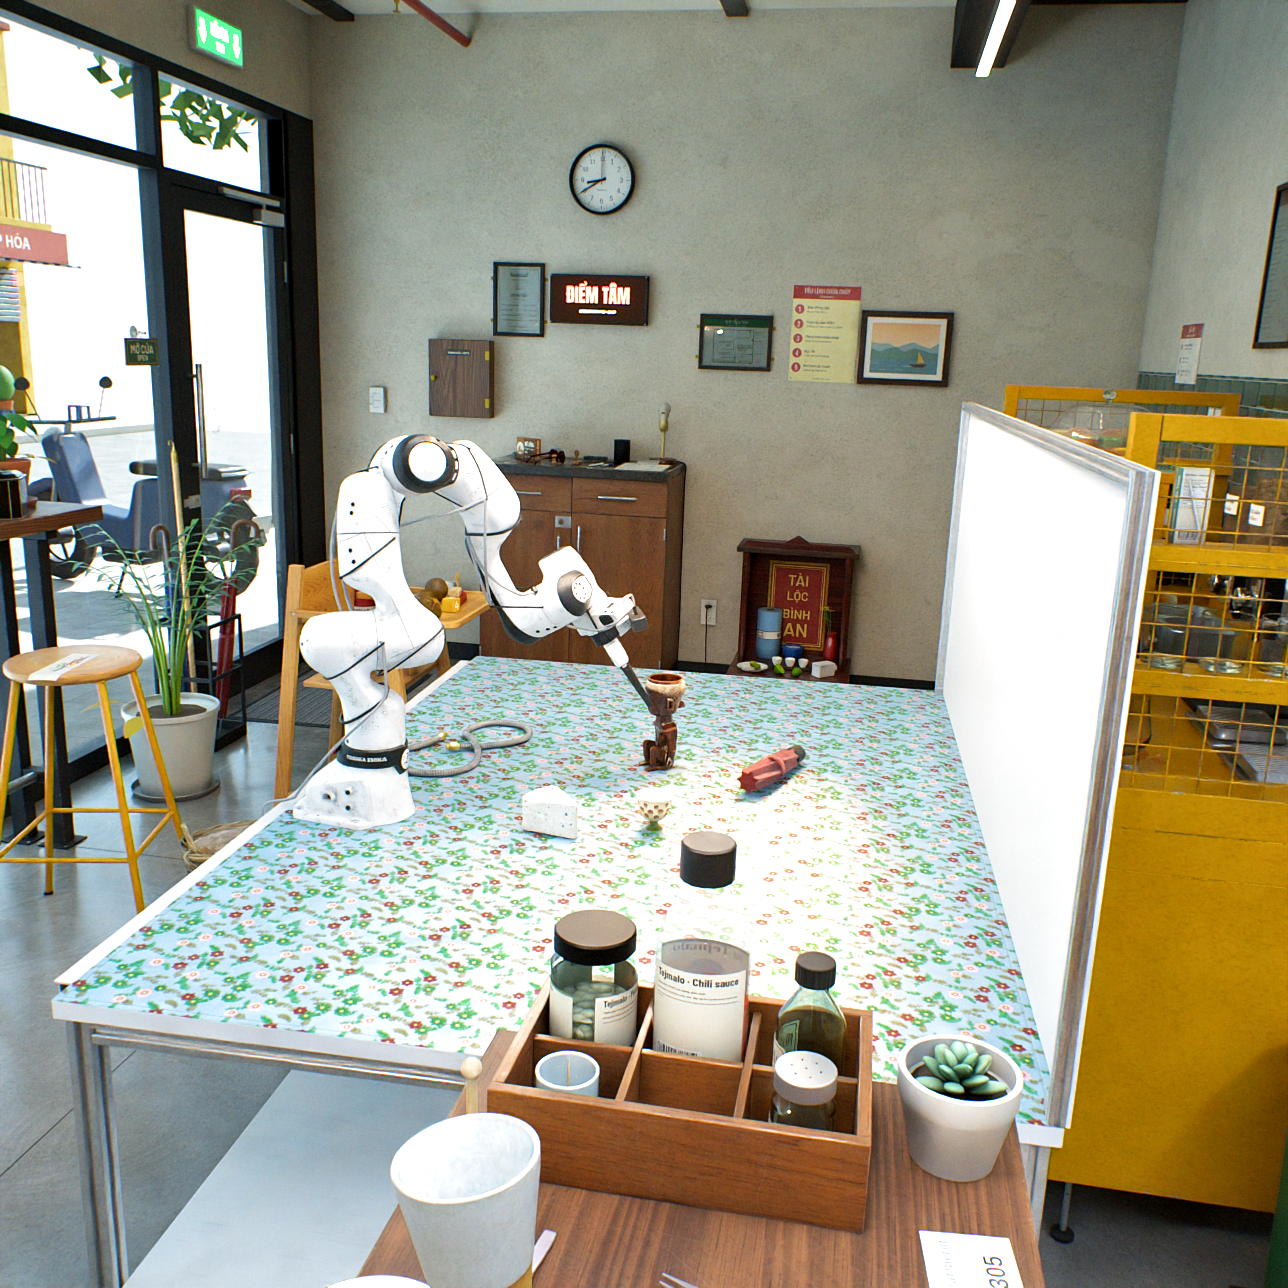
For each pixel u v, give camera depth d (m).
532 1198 0.632
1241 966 1.980
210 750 4.167
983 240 5.157
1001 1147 0.811
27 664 2.974
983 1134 0.756
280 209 5.345
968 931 1.866
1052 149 5.025
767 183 5.266
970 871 2.085
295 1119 2.097
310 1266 1.767
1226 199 4.004
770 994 1.662
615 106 5.310
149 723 3.215
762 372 5.459
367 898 1.903
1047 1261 2.145
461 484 2.203
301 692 5.390
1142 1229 2.233
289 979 1.655
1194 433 1.803
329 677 2.136
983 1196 0.762
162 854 3.681
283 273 5.418
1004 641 2.149
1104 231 5.061
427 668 3.824
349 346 5.794
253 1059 1.565
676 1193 0.744
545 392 5.668
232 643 4.702
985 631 2.417
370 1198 1.911
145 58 4.313
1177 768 2.174
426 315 5.688
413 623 2.148
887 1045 1.549
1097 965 2.026
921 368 5.308
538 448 5.459
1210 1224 2.252
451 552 5.943
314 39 5.486
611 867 2.049
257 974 1.665
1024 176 5.069
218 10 4.742
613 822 2.244
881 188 5.185
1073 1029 1.363
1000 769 2.086
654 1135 0.737
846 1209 0.724
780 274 5.345
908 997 1.667
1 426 3.411
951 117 5.069
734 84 5.197
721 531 5.666
